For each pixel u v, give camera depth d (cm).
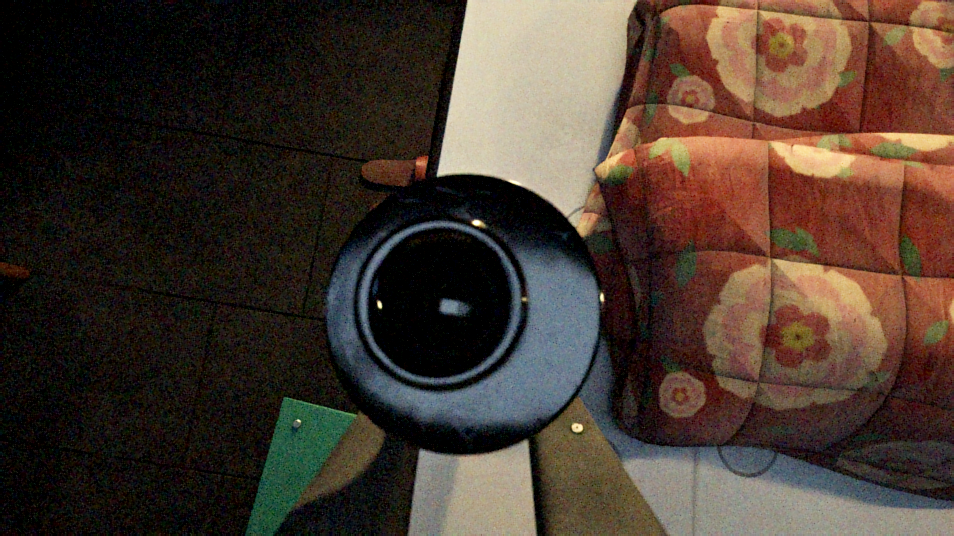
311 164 125.6
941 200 42.3
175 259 122.5
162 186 123.6
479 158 52.0
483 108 52.4
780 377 40.5
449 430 11.7
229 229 123.6
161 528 117.9
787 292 40.1
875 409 41.2
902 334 39.6
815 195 41.7
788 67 46.3
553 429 14.1
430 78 128.5
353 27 128.7
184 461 119.3
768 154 41.6
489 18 53.2
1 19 125.1
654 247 40.0
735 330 39.6
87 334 120.3
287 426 119.4
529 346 11.8
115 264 121.8
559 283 12.0
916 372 39.5
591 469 12.8
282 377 121.5
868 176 42.2
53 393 119.0
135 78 125.4
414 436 11.8
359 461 13.2
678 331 39.7
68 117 123.9
